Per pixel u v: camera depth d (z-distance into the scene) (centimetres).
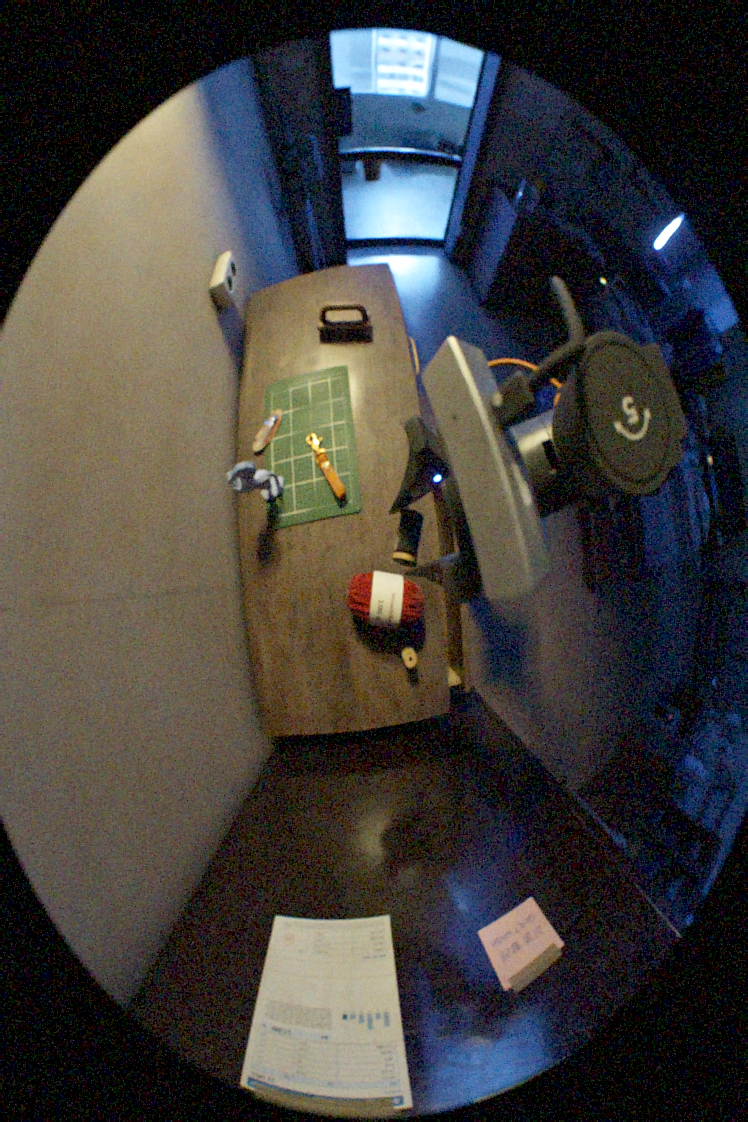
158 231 13.1
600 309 90.0
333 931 16.6
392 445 52.6
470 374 8.2
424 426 15.7
